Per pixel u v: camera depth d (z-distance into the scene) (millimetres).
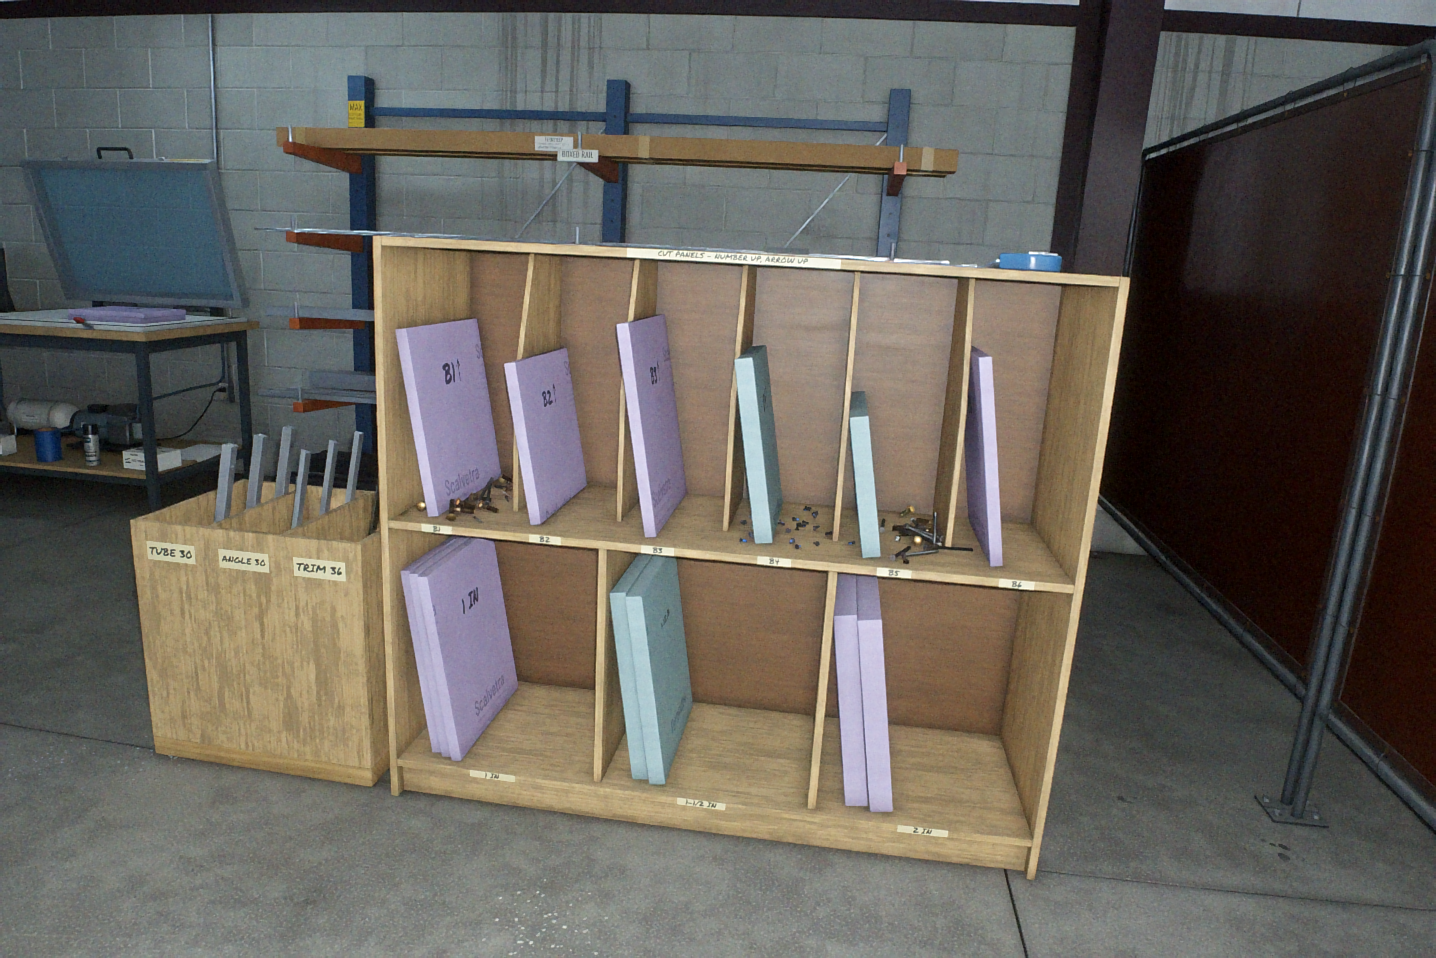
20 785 2103
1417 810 1780
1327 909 1924
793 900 1900
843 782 2172
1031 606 2204
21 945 1620
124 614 3109
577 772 2152
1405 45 3810
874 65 4144
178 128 4671
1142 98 3520
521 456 2013
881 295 2223
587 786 2102
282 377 4896
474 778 2174
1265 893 1976
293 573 2109
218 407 4990
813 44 4161
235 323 4571
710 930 1800
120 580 3411
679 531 2062
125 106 4683
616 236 4376
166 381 5001
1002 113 4113
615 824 2127
